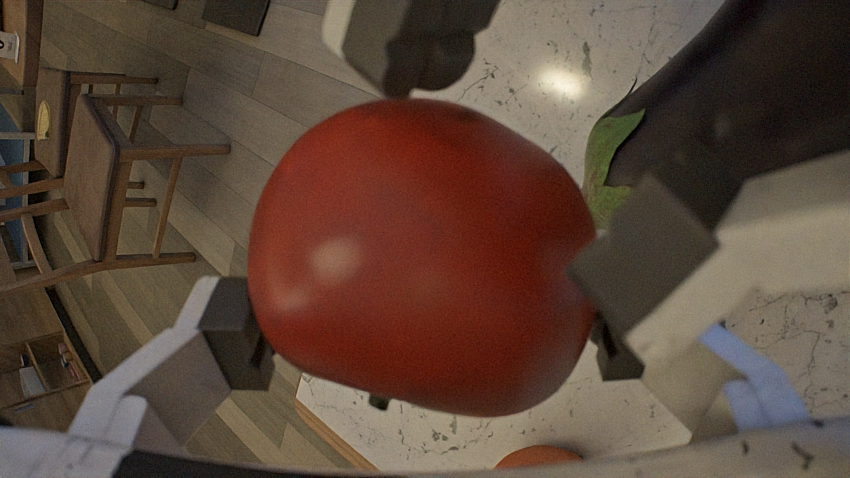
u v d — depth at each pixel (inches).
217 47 58.76
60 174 59.12
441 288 2.38
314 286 2.50
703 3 7.14
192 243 66.51
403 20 2.12
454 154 2.61
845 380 6.56
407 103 2.92
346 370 2.62
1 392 90.77
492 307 2.42
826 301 6.64
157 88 68.83
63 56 98.99
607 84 8.45
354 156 2.61
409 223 2.40
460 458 11.34
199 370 3.22
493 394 2.72
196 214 64.99
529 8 9.01
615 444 9.18
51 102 57.27
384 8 2.16
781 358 7.17
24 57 30.51
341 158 2.63
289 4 50.67
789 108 4.39
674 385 3.11
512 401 2.86
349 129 2.76
